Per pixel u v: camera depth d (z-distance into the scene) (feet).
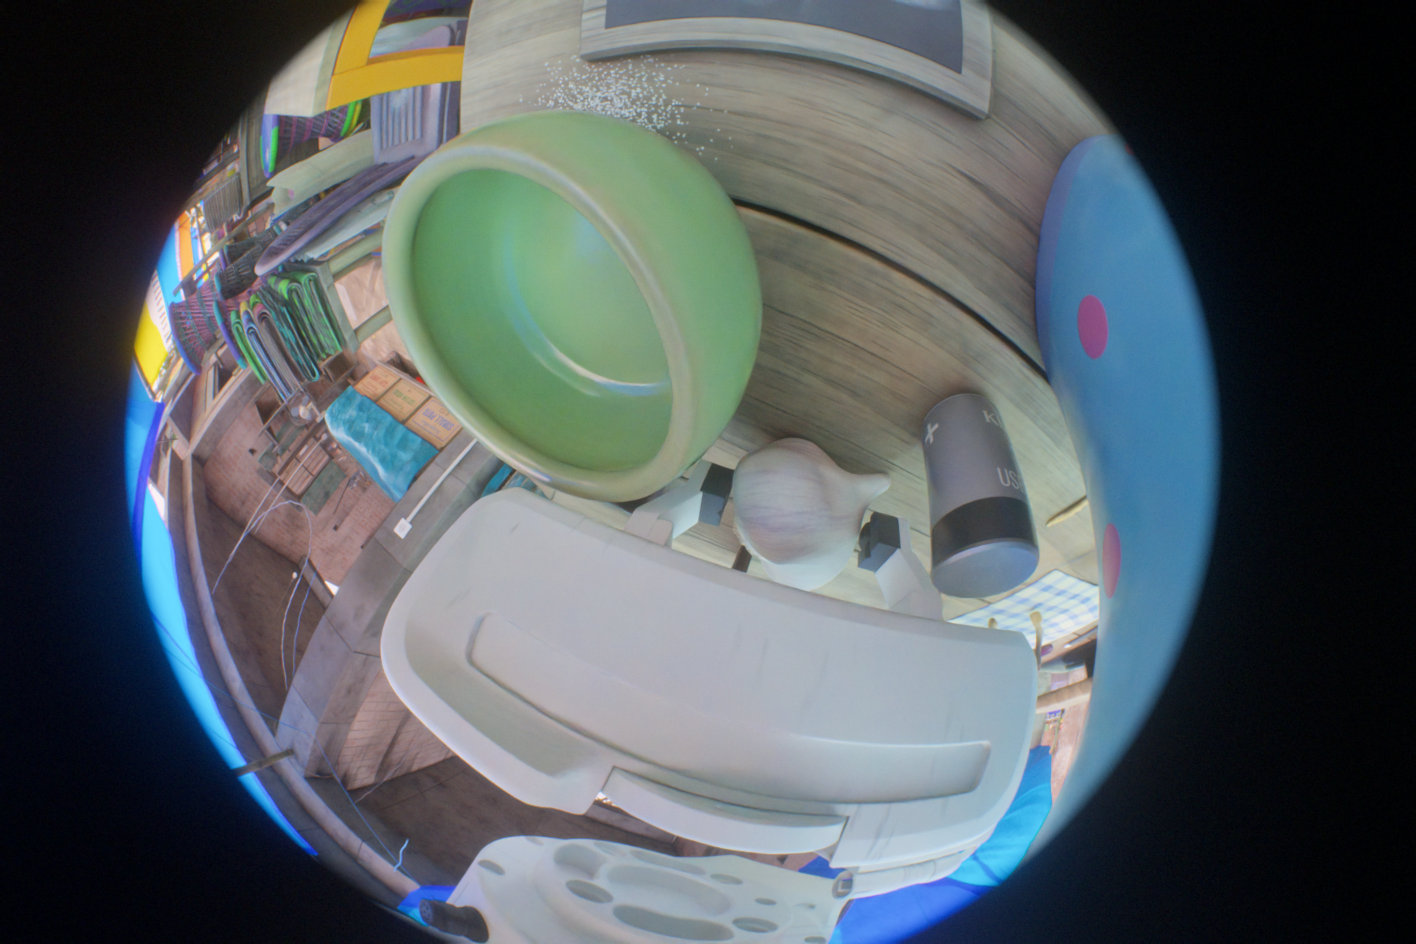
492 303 0.392
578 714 0.181
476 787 5.472
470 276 0.343
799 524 0.319
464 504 5.050
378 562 3.769
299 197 0.986
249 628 2.736
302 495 9.534
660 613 0.240
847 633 0.222
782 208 0.244
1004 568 0.171
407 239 0.195
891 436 0.369
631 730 0.176
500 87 0.193
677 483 0.643
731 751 0.164
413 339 0.290
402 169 1.134
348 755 2.103
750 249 0.202
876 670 0.195
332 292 1.069
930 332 0.260
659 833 6.618
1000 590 0.189
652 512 0.346
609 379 0.459
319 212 0.989
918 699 0.168
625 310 0.370
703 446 0.242
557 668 0.206
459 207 0.244
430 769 4.888
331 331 1.180
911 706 0.165
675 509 0.358
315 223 0.895
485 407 0.391
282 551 8.240
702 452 0.254
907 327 0.270
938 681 0.175
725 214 0.170
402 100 0.879
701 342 0.172
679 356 0.171
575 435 0.439
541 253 0.345
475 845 2.650
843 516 0.347
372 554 3.808
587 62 0.166
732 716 0.180
